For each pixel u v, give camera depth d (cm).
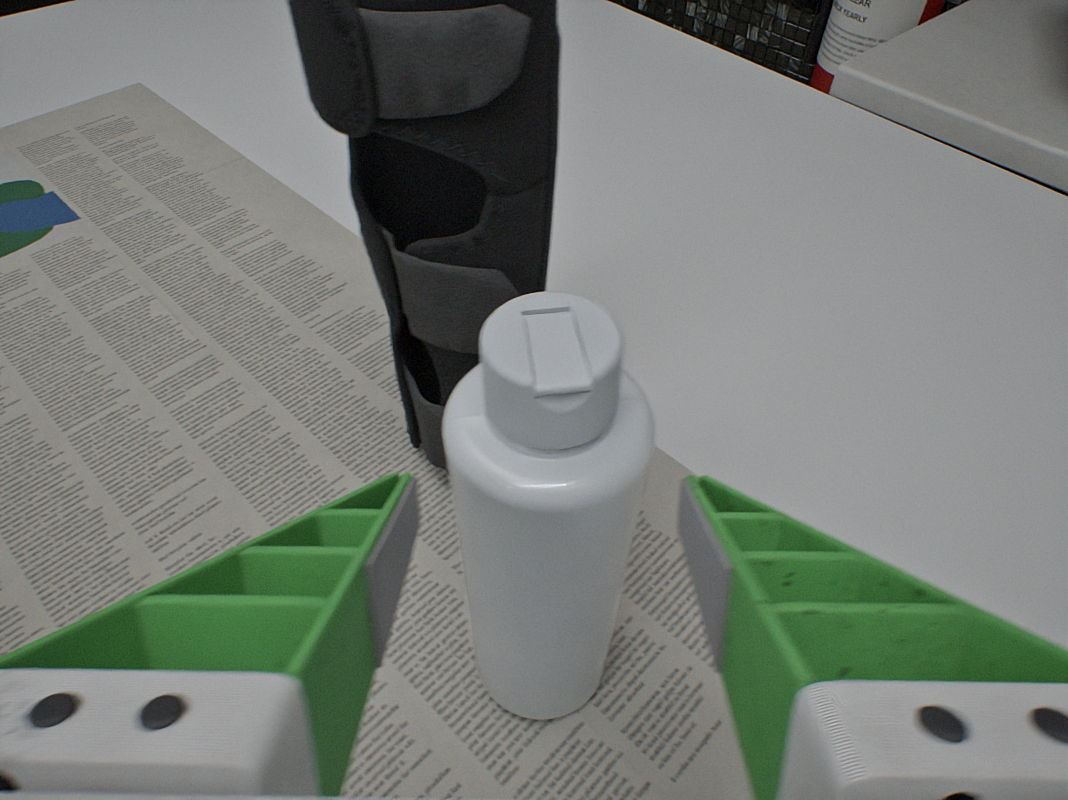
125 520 31.5
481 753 25.2
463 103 17.9
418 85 17.6
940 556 30.5
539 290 25.0
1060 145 59.5
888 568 9.9
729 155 52.2
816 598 10.5
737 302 41.4
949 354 38.7
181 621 9.2
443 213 27.8
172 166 50.7
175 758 6.5
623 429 16.0
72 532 31.0
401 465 33.5
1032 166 61.0
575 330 14.8
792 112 56.6
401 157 25.9
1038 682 8.2
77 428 34.9
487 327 14.8
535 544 16.2
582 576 17.6
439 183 26.9
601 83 59.7
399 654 27.6
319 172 50.4
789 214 47.3
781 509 32.1
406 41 16.9
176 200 47.9
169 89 58.6
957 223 46.7
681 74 60.9
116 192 48.5
